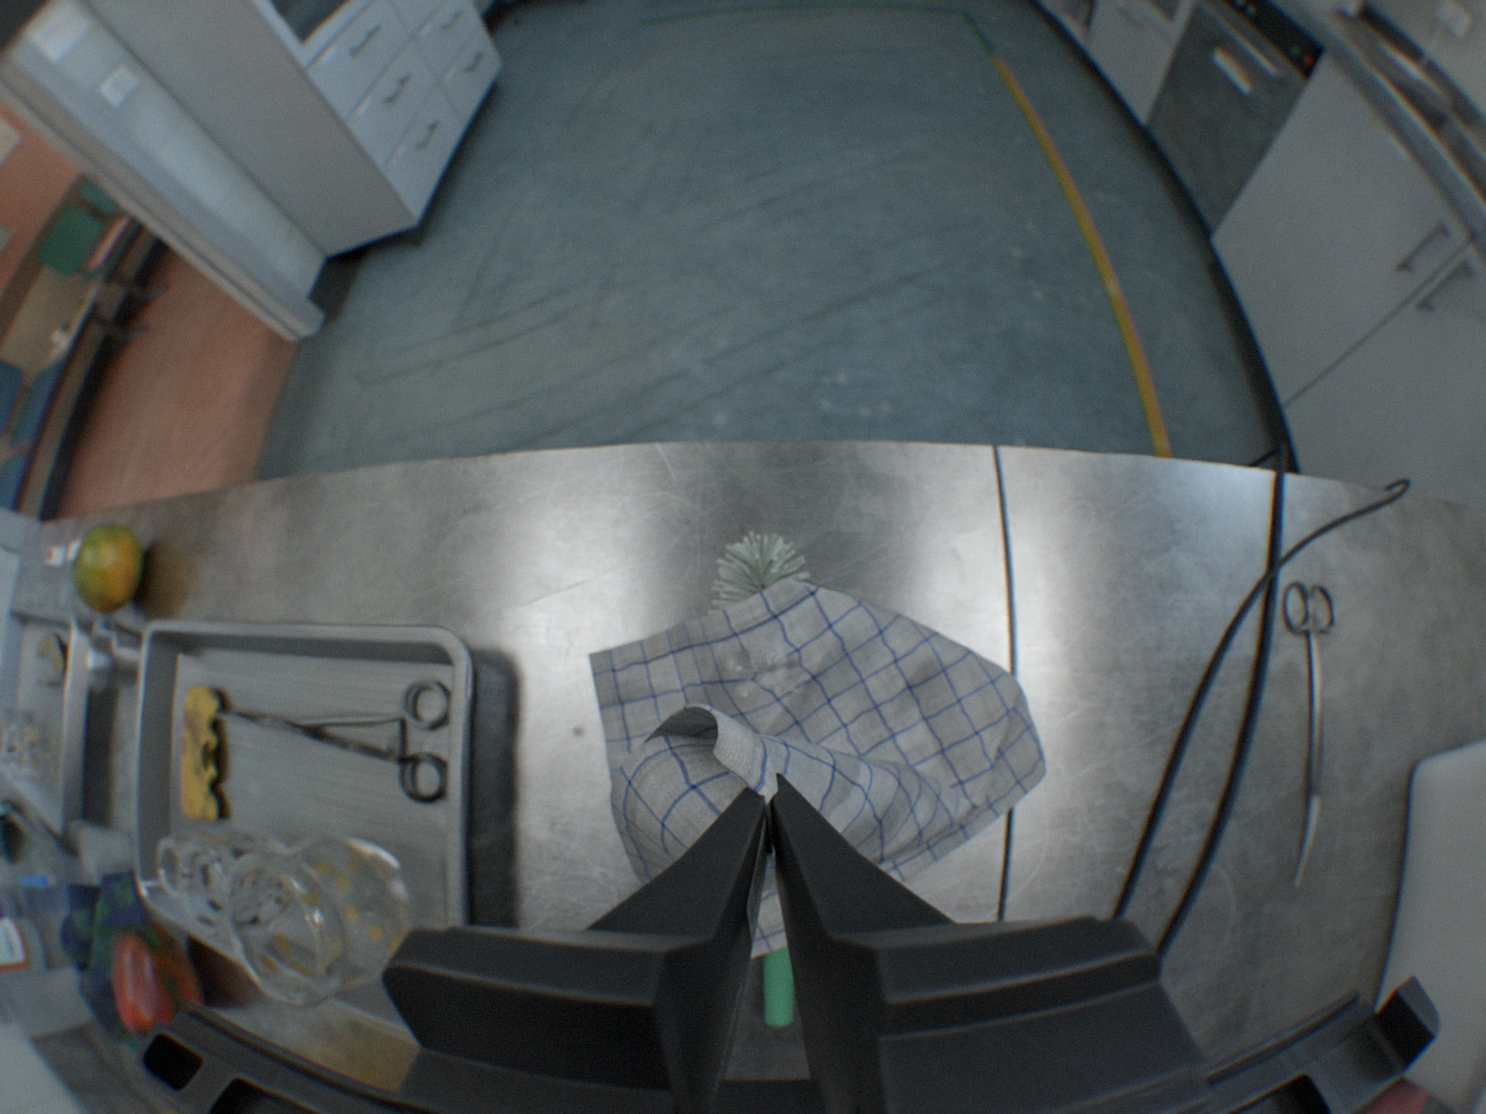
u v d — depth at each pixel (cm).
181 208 99.2
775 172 146.8
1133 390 112.7
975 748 21.6
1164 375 111.9
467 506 30.5
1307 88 47.3
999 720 21.4
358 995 22.9
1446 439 42.8
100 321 194.1
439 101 148.4
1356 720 18.2
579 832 25.3
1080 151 132.7
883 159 142.1
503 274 154.4
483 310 151.9
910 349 125.2
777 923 21.5
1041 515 24.9
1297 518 21.6
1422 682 17.0
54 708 36.6
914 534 25.8
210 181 106.4
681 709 13.2
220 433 167.9
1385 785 16.6
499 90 191.9
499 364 145.2
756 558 22.3
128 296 227.1
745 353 132.2
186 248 111.7
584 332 142.4
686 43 178.0
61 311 180.8
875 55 158.4
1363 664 18.7
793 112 153.9
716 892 7.3
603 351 139.6
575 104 175.8
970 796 21.2
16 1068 16.9
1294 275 76.9
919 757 23.0
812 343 129.8
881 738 23.7
